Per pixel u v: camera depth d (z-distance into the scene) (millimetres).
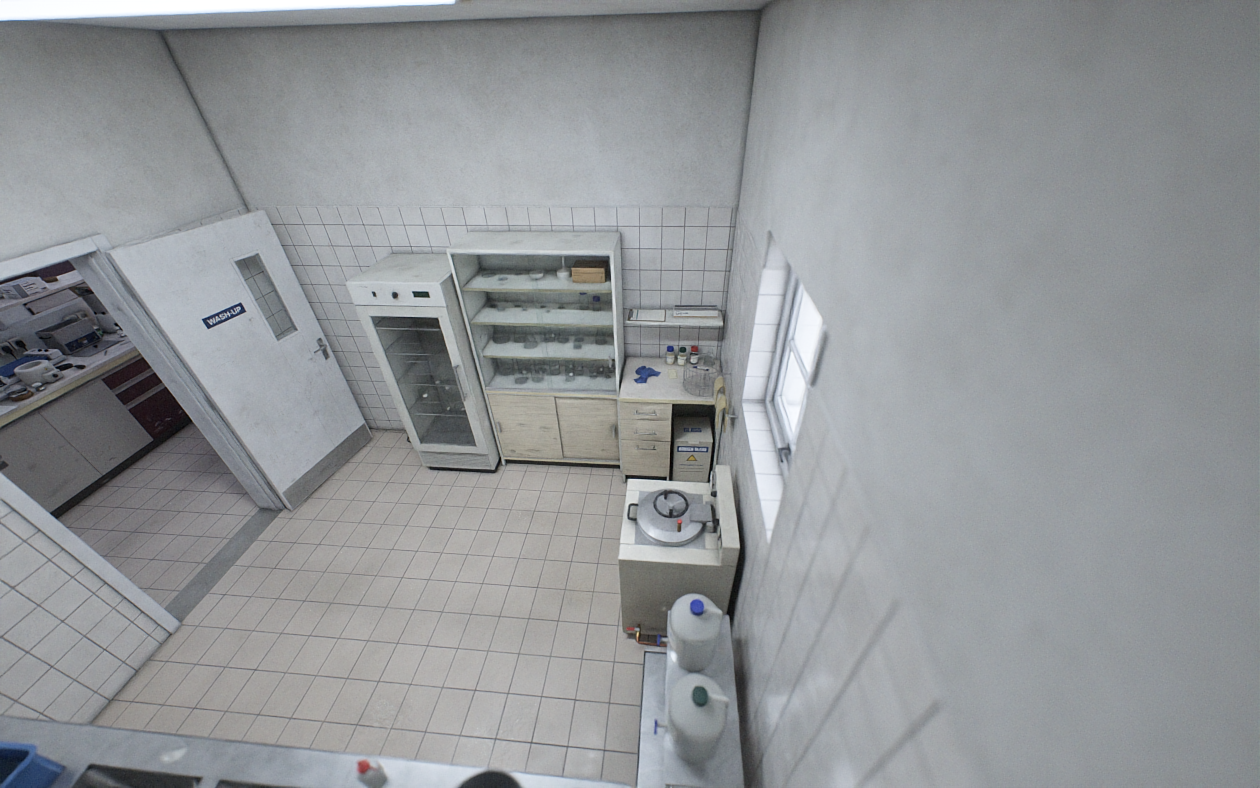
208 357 2815
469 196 2977
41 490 3369
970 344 605
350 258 3305
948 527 638
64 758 1521
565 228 3038
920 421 718
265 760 1506
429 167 2893
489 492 3639
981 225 592
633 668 2546
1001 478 541
